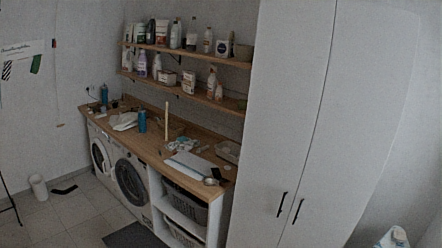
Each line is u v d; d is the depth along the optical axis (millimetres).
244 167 1295
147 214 2022
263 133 1178
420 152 1164
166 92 2380
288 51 1008
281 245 1269
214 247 1663
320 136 1009
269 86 1102
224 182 1490
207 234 1520
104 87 2497
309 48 950
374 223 1427
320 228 1096
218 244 1704
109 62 2647
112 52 2637
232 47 1720
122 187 2128
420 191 1186
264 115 1152
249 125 1215
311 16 908
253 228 1364
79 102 2452
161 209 1825
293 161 1114
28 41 1693
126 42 2300
